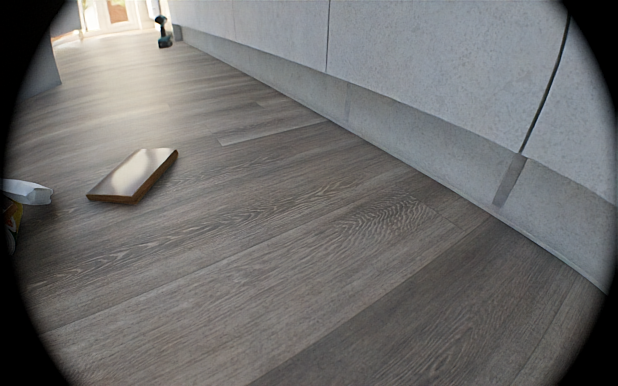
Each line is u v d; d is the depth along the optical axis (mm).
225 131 717
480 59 346
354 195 509
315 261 383
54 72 1111
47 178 524
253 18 847
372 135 673
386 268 377
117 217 439
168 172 553
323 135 714
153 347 277
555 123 294
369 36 492
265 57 1013
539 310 320
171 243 400
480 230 442
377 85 518
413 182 550
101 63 1510
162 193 496
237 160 599
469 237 428
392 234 430
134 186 479
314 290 346
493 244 416
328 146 665
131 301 319
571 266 374
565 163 298
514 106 330
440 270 375
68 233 402
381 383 259
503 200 448
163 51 1740
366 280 360
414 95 456
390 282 359
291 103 905
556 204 375
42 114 843
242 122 767
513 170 418
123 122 761
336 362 276
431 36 393
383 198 505
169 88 1030
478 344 289
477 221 460
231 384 254
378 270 374
